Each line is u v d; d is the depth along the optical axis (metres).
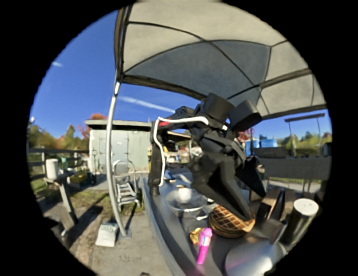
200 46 0.696
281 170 0.959
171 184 0.701
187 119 0.185
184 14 0.209
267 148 1.226
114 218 0.973
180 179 0.829
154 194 0.494
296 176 0.671
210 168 0.083
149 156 4.290
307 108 0.684
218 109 0.146
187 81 1.199
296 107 1.009
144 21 0.235
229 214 0.249
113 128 3.833
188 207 0.377
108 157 0.751
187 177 0.892
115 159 3.763
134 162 4.275
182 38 0.562
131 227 0.883
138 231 0.835
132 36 0.370
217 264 0.084
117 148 3.840
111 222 0.860
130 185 2.042
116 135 3.836
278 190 0.251
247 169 0.150
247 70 0.932
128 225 0.909
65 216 0.428
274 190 0.267
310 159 0.454
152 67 0.904
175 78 1.124
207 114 0.160
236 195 0.075
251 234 0.148
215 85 1.277
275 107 1.498
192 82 1.224
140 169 4.395
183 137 5.994
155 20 0.251
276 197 0.211
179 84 1.239
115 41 0.305
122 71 0.767
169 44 0.631
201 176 0.092
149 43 0.539
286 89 0.849
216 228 0.210
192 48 0.724
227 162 0.081
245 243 0.103
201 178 0.093
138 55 0.671
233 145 0.118
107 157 0.744
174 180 0.770
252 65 0.834
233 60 0.821
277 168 1.035
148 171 4.276
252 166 0.141
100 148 3.483
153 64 0.868
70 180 1.431
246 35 0.379
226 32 0.423
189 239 0.189
